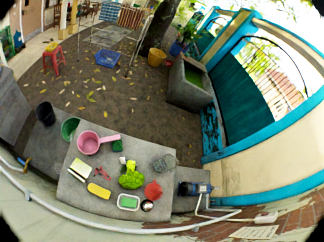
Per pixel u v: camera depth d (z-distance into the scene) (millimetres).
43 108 906
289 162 559
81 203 403
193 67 2549
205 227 418
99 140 560
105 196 464
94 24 2614
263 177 778
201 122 2254
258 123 1158
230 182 1150
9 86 368
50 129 968
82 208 390
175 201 897
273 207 379
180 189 952
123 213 482
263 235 140
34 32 1119
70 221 216
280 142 730
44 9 881
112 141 652
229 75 1933
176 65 2284
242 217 443
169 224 504
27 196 139
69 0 1447
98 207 439
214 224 444
